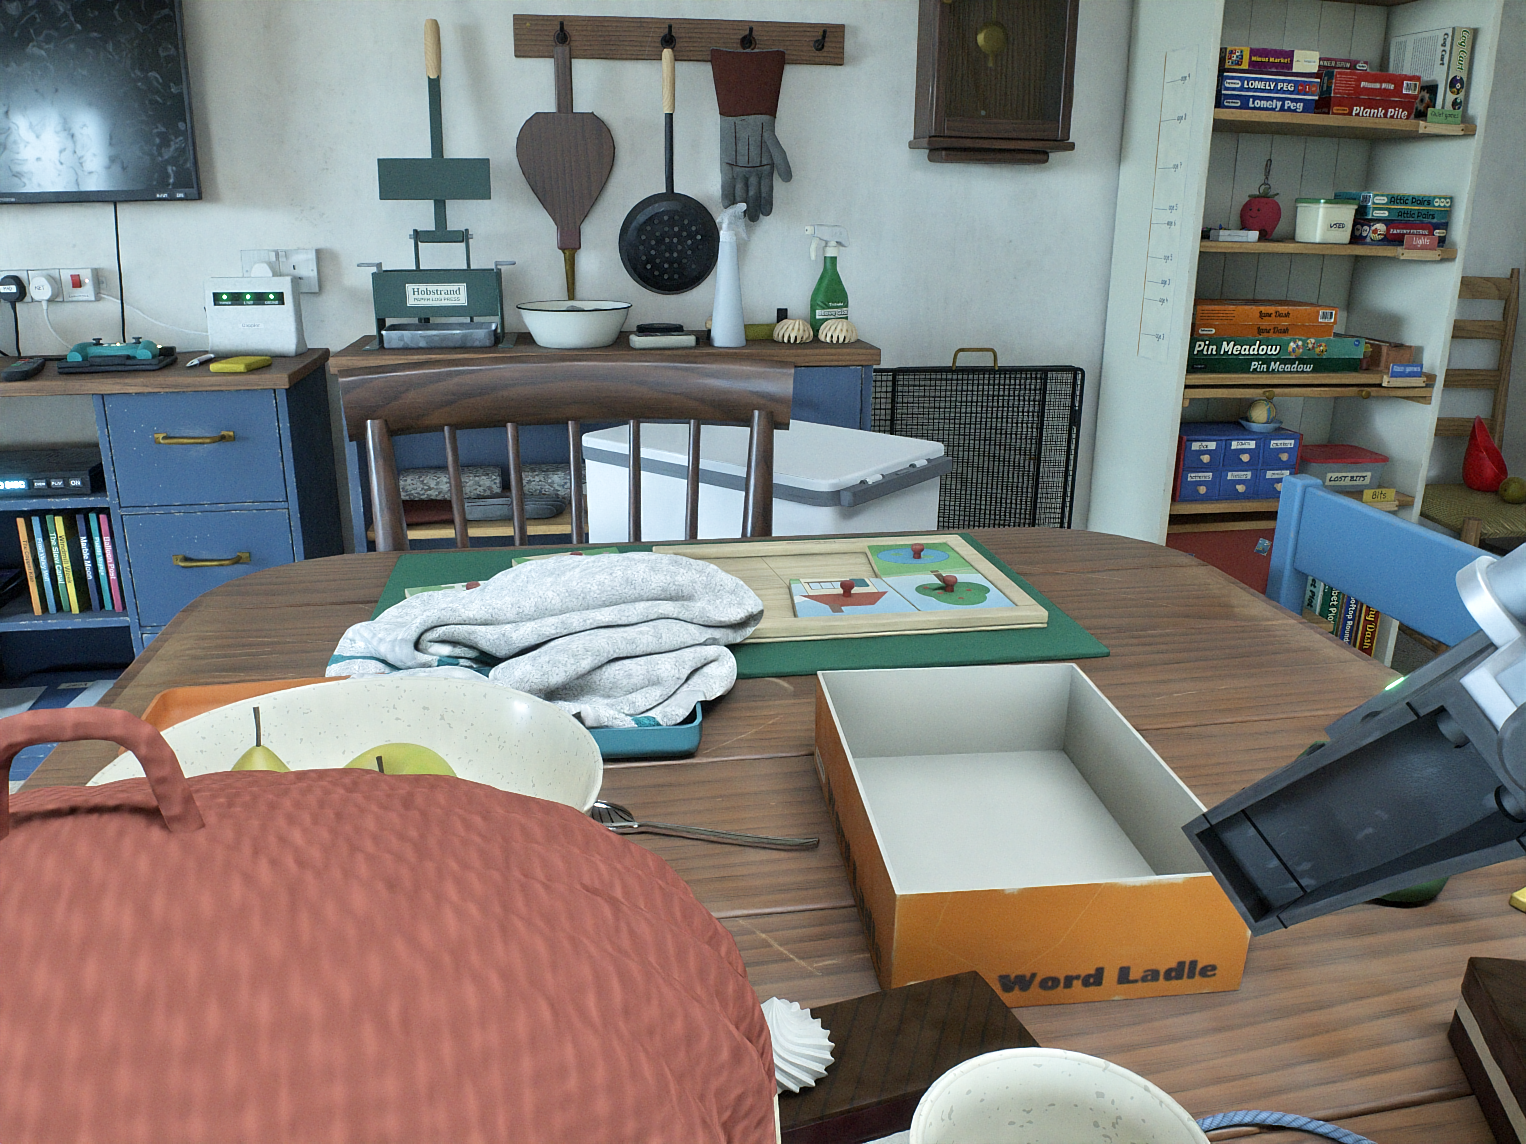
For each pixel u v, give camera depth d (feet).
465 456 7.951
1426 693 0.516
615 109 7.465
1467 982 1.463
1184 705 2.556
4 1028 0.672
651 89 7.463
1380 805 0.635
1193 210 7.136
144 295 7.322
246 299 6.951
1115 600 3.242
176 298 7.363
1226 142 8.116
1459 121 7.198
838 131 7.746
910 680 2.231
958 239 8.115
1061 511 8.780
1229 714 2.511
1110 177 8.156
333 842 0.848
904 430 8.300
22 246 7.100
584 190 7.377
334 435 7.812
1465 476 8.581
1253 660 2.814
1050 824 2.035
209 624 2.986
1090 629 3.017
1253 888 0.736
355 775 1.011
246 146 7.154
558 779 1.873
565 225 7.429
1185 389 7.502
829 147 7.769
